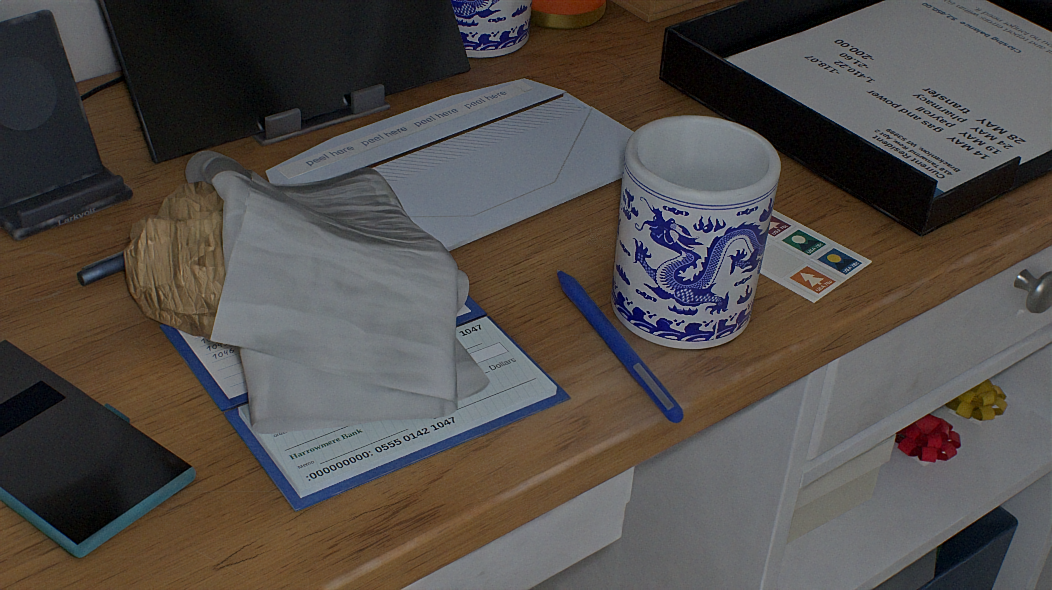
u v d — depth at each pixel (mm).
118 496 698
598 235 912
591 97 1049
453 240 888
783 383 846
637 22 1148
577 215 928
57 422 736
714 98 1030
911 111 1043
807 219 940
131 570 675
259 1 970
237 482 723
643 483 1096
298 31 984
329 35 996
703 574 1074
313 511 711
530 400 777
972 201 945
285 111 970
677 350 826
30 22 880
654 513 1098
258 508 710
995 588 1440
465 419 759
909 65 1099
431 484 730
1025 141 1019
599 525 838
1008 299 1032
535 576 822
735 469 998
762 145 805
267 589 670
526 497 738
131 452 722
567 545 827
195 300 772
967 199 939
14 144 883
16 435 727
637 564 1143
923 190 910
